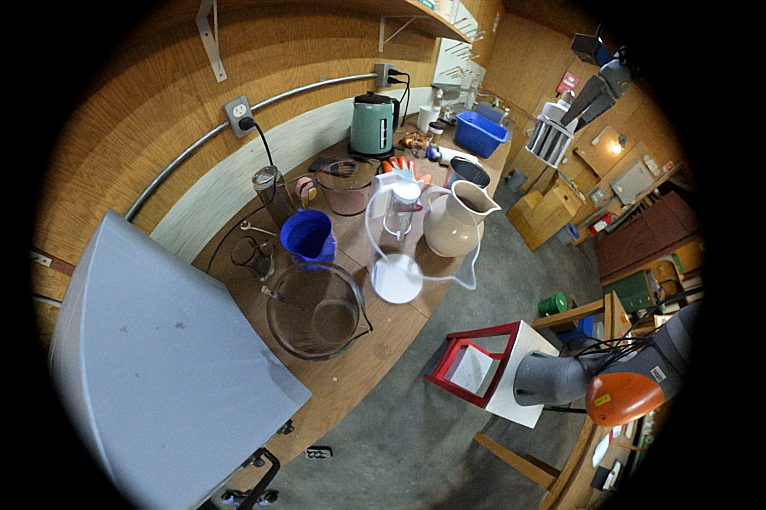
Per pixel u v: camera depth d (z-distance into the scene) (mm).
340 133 589
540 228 1283
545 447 553
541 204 1175
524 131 1265
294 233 345
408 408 956
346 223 445
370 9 157
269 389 185
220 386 114
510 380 417
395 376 1059
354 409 955
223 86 176
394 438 852
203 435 51
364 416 933
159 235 251
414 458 761
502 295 1290
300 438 238
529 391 340
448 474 650
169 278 149
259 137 360
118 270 59
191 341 123
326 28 190
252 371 190
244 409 114
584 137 651
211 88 158
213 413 77
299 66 264
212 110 202
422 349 1134
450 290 1309
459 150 639
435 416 917
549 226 1168
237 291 366
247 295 363
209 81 142
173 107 120
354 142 509
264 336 329
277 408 159
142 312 74
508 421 809
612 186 611
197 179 290
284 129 403
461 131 599
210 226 403
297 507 458
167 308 115
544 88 651
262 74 220
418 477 666
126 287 64
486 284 1331
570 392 199
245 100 226
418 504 510
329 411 273
